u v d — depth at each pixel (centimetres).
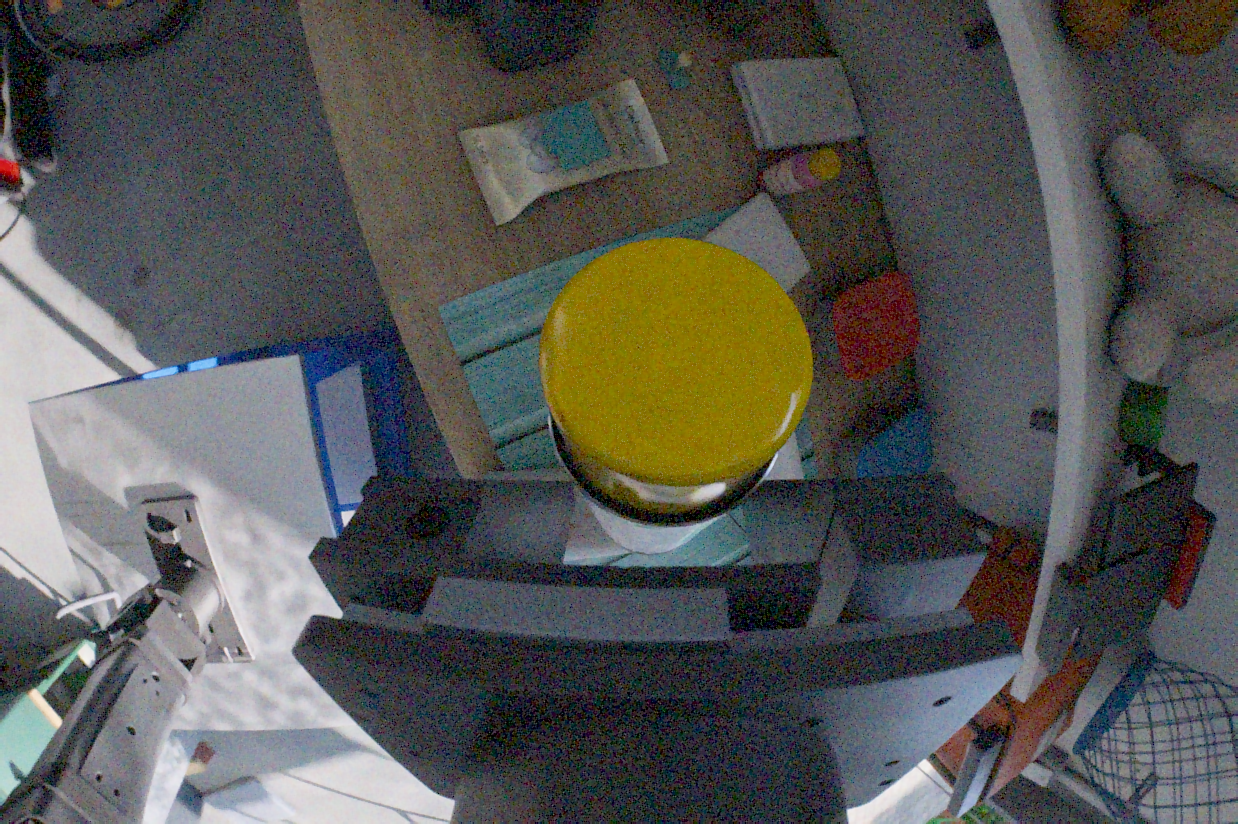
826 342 57.1
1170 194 15.4
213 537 35.5
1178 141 13.4
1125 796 33.1
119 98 72.6
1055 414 43.2
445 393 44.0
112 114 72.9
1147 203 16.3
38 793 7.1
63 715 86.3
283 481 37.3
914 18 37.9
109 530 31.2
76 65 63.3
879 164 54.6
